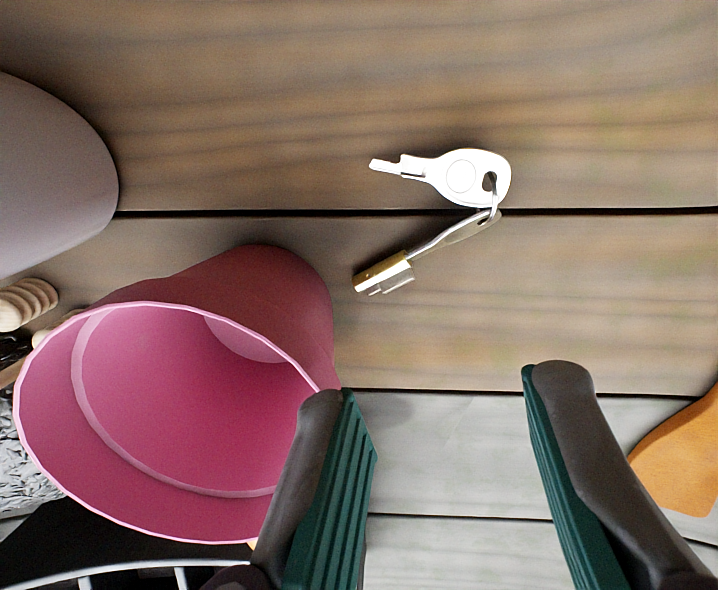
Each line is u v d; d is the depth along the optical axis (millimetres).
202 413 215
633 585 64
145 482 184
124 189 217
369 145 201
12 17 191
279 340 134
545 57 181
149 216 224
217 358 241
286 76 191
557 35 178
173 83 195
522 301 230
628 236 212
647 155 195
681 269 217
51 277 242
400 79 188
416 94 191
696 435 249
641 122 190
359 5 178
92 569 266
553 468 73
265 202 216
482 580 333
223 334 247
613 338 236
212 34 185
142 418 193
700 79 183
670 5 174
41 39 192
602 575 58
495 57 182
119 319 171
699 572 62
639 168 198
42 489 254
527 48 180
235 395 231
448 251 221
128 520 171
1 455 237
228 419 218
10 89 180
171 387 211
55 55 194
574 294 227
